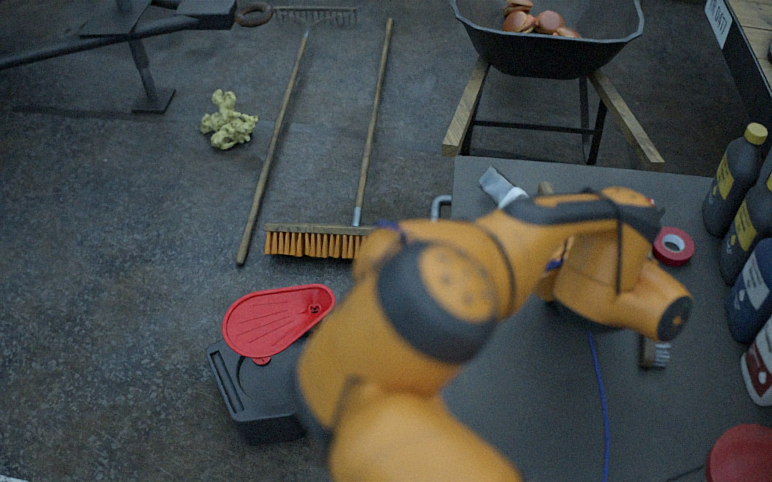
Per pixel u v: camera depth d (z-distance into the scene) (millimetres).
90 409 1948
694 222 1241
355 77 2952
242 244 2310
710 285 1147
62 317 2163
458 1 2247
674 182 1310
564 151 2631
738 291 1055
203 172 2588
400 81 2928
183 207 2472
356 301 527
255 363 1882
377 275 513
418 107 2811
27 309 2185
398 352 498
